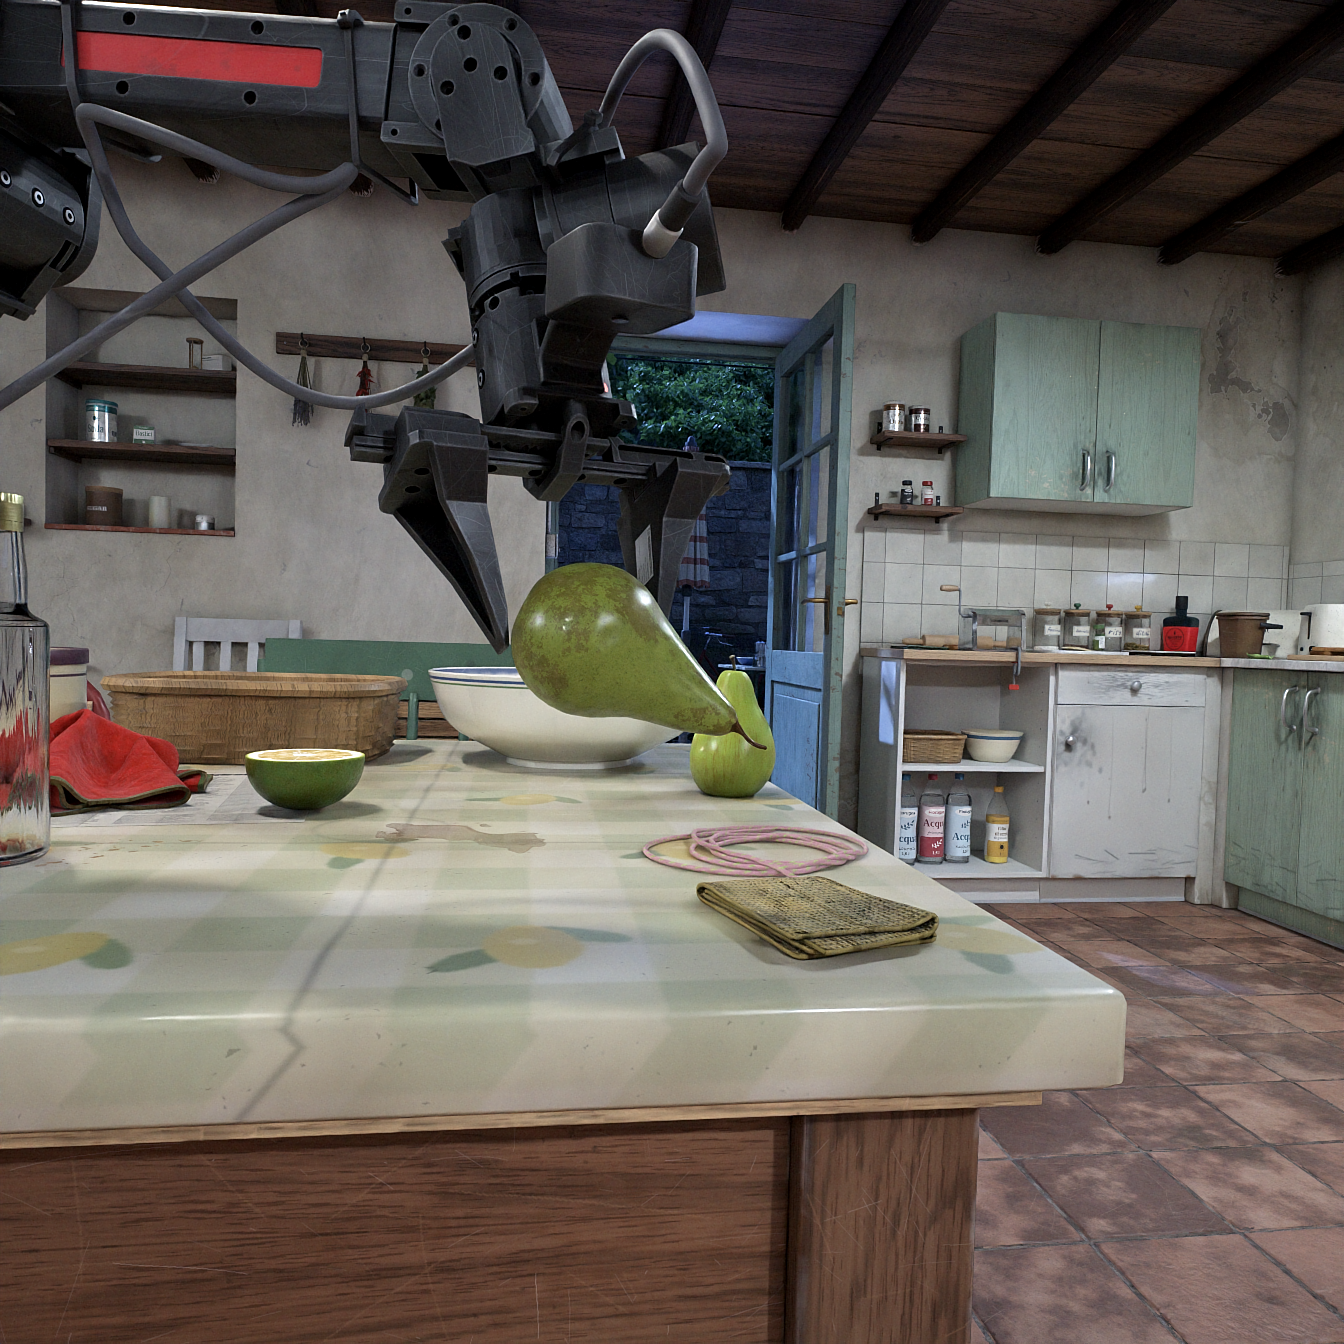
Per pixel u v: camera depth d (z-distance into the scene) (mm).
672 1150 386
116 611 3453
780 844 613
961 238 3834
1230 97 2804
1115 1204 1654
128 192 3402
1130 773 3574
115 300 3519
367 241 3520
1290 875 3272
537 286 439
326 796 665
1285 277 4020
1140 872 3596
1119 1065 362
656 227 353
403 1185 371
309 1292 368
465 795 765
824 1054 345
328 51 445
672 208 345
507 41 436
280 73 449
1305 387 4026
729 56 2744
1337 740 3096
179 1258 361
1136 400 3644
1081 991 363
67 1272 355
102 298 3501
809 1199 379
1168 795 3600
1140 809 3586
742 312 3723
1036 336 3578
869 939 397
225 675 1056
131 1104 313
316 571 3543
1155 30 2572
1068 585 3946
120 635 3458
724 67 2796
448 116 429
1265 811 3389
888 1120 382
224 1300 364
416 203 500
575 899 471
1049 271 3890
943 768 3505
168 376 3484
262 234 451
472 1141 374
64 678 938
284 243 3482
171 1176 359
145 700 888
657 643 394
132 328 3655
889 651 3527
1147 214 3651
